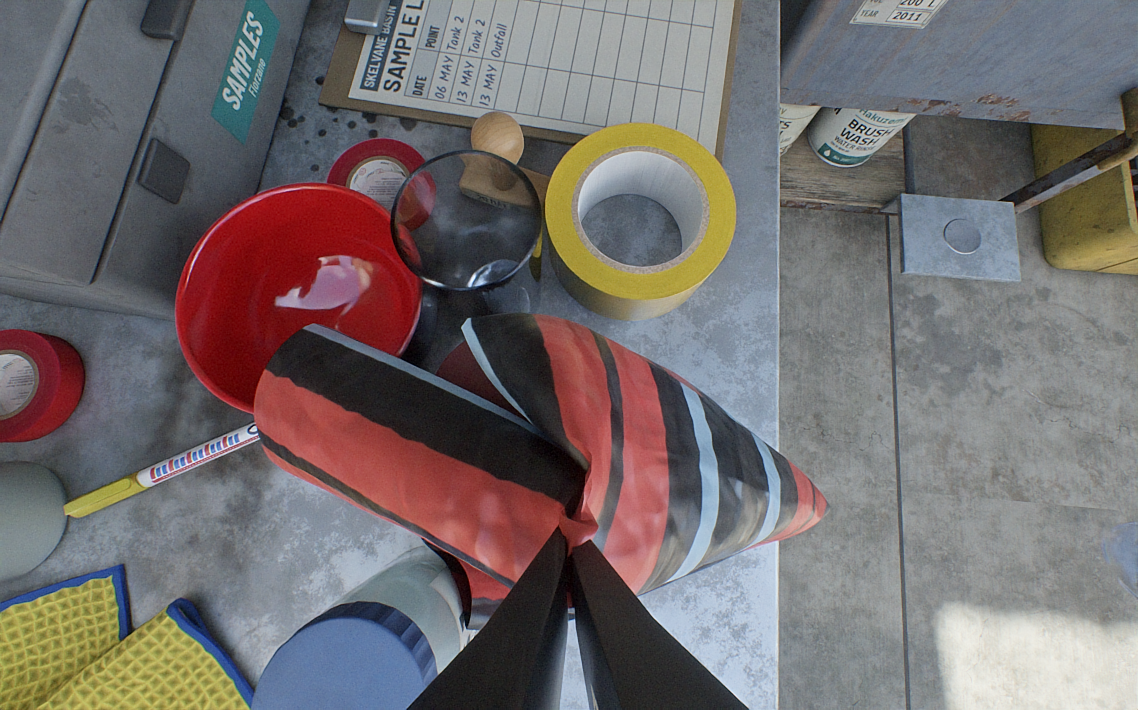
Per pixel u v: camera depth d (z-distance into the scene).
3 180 0.187
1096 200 1.153
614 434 0.131
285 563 0.284
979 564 1.129
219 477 0.293
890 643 1.097
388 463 0.135
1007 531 1.143
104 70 0.218
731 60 0.346
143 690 0.263
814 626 1.103
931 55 0.708
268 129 0.328
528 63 0.344
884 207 1.131
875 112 0.978
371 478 0.138
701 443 0.176
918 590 1.118
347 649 0.171
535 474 0.120
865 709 1.071
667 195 0.313
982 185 1.314
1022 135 1.343
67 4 0.202
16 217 0.193
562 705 0.270
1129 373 1.216
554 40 0.347
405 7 0.353
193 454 0.284
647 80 0.341
